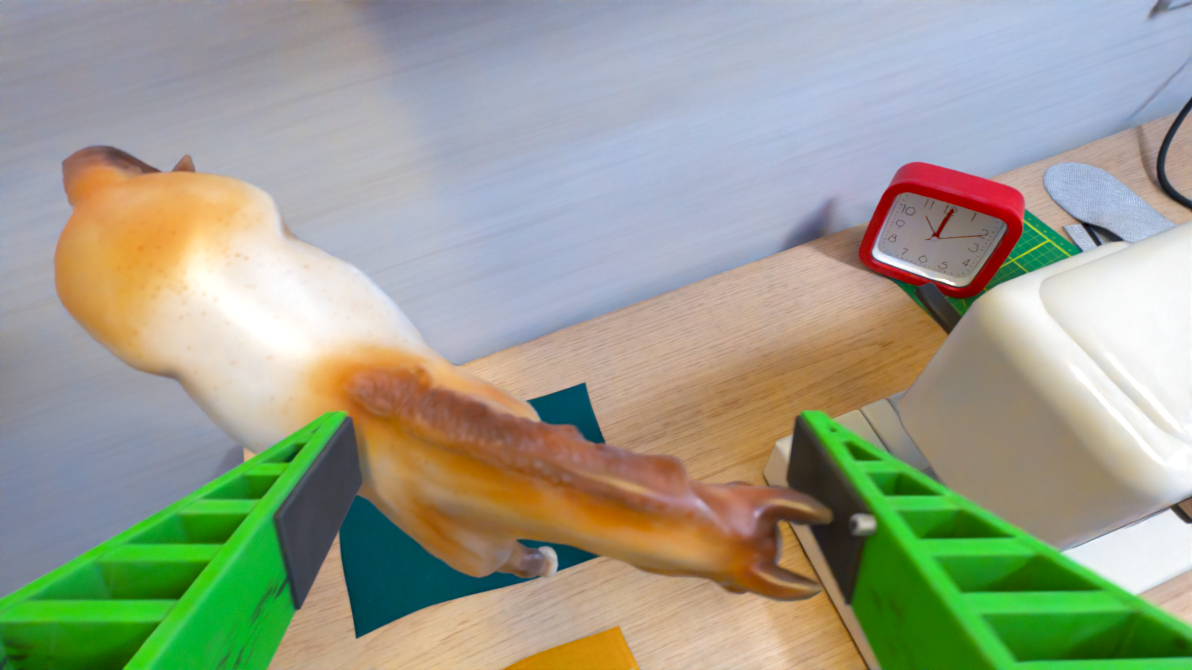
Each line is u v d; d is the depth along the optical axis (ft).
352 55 1.167
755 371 1.903
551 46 1.295
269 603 0.290
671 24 1.353
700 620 1.542
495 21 1.211
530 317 2.028
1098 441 0.762
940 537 0.307
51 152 1.113
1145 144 2.268
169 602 0.237
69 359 1.499
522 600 1.604
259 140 1.234
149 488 2.037
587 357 1.982
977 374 0.920
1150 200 2.127
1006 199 1.694
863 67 1.658
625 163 1.633
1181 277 0.824
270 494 0.304
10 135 1.068
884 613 0.288
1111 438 0.750
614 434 1.831
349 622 1.610
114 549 0.266
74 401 1.614
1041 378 0.814
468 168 1.468
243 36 1.075
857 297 2.016
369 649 1.571
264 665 0.285
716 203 1.898
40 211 1.191
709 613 1.549
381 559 1.688
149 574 0.263
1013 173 2.246
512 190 1.570
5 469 1.725
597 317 2.063
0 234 1.198
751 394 1.863
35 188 1.153
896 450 1.481
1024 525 0.932
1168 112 2.435
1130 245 0.887
